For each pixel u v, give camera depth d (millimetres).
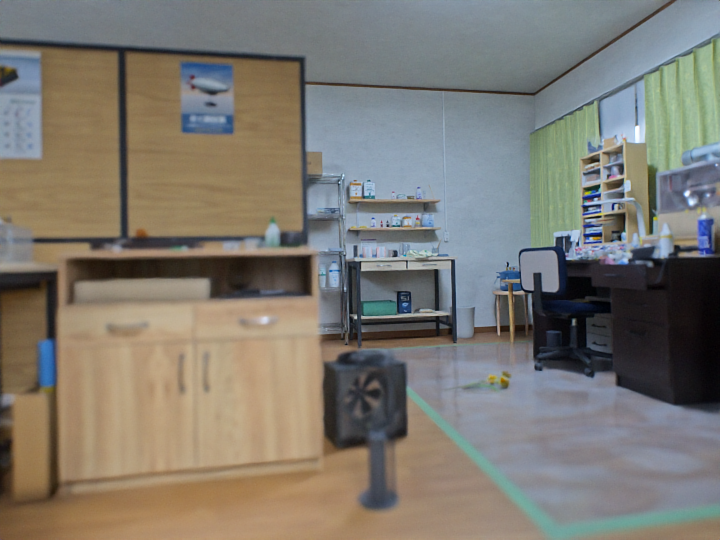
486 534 1158
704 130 2728
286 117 1964
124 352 1420
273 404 1497
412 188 4394
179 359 1448
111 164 1838
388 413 1831
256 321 1454
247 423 1481
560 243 3532
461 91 4486
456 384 2597
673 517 1215
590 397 2298
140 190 1856
